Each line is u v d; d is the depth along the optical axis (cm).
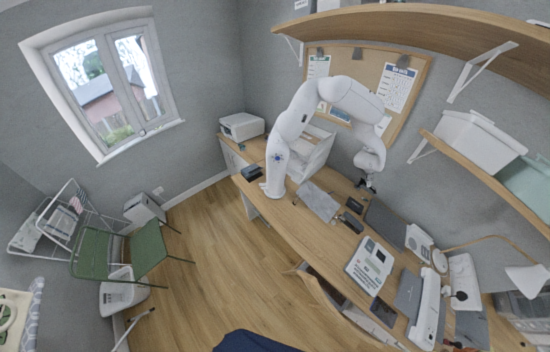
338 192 61.8
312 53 45.6
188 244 100.2
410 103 23.7
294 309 59.8
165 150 96.8
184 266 82.5
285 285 76.1
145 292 49.0
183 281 71.6
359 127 29.6
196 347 30.7
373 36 18.7
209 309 57.4
